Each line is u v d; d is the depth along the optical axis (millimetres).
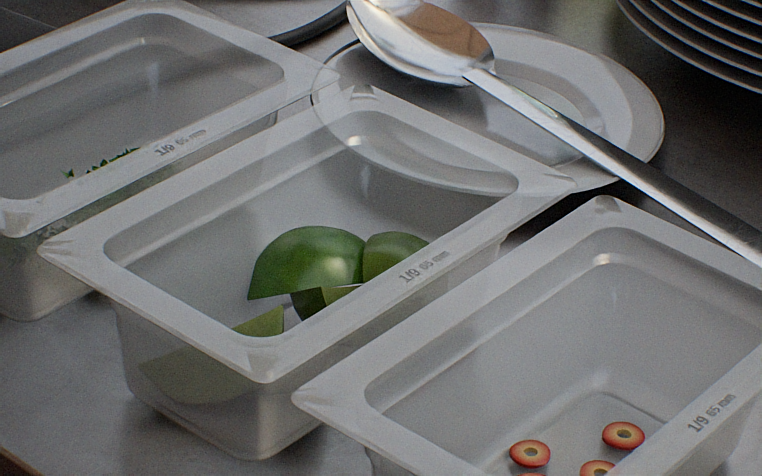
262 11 964
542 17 983
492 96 866
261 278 727
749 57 906
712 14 897
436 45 914
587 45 961
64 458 664
